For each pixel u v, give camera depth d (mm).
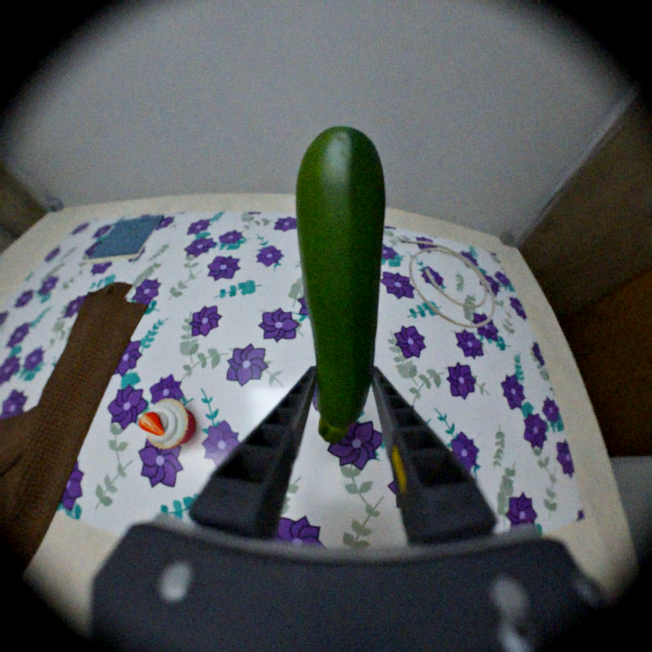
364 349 122
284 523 222
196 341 333
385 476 265
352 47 271
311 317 123
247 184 558
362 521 232
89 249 419
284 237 482
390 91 338
